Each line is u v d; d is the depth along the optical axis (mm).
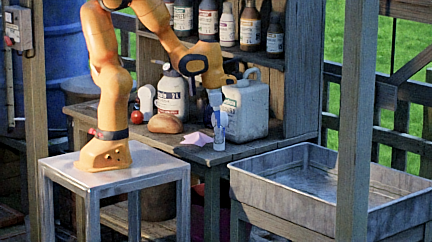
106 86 3791
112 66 3828
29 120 4711
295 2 4151
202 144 4193
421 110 7828
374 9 3152
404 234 3741
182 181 3956
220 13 4745
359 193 3303
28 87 4664
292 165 4235
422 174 4664
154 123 4328
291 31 4172
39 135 4726
